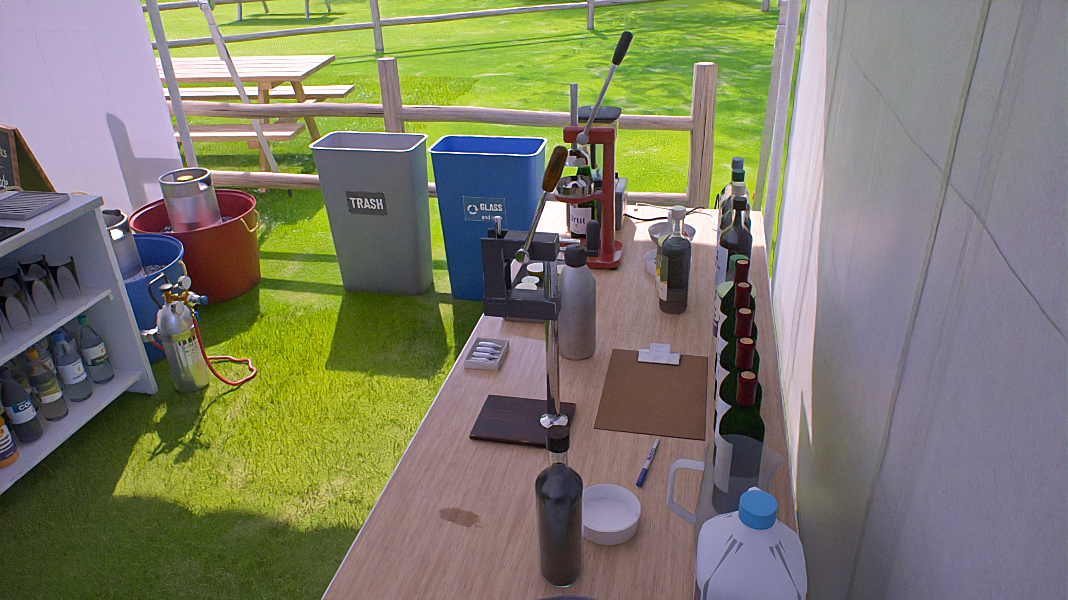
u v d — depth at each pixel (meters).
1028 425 0.826
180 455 2.753
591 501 1.397
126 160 4.277
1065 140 0.780
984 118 1.028
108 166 4.322
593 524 1.346
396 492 1.443
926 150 1.280
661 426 1.591
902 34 1.502
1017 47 0.940
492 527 1.356
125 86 4.058
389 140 3.681
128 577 2.257
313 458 2.715
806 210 2.642
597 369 1.795
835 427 1.885
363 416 2.925
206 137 4.901
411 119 4.031
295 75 5.028
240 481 2.618
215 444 2.789
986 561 0.908
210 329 3.566
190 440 2.828
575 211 2.390
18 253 2.871
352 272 3.804
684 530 1.335
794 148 3.172
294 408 2.974
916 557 1.168
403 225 3.604
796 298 2.751
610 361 1.818
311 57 5.596
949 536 1.031
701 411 1.632
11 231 2.410
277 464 2.692
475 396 1.713
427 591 1.235
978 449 0.950
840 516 1.737
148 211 3.874
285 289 3.912
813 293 2.389
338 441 2.796
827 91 2.383
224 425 2.903
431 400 3.006
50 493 2.594
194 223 3.706
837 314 1.985
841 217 1.991
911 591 1.173
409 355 3.308
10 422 2.581
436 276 3.991
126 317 2.905
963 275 1.072
